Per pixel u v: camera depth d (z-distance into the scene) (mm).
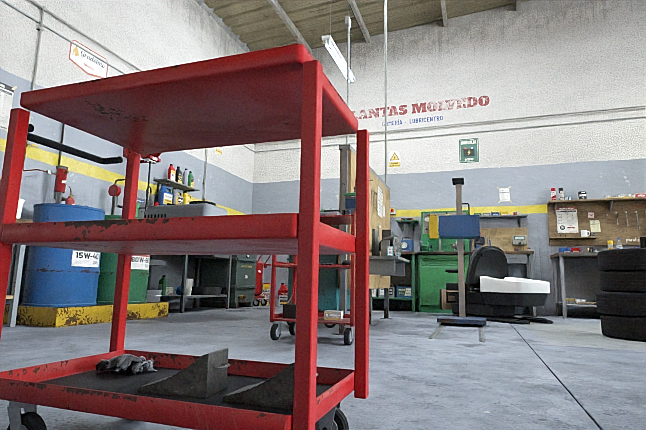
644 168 6158
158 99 990
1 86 3888
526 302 4741
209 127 1164
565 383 1814
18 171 1045
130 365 1174
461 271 4625
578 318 5715
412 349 2680
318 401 825
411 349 2679
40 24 4228
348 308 4190
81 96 984
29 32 4154
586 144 6452
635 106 6272
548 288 4882
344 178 3583
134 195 1399
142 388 984
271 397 888
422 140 7287
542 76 6806
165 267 5859
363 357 1061
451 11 7271
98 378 1114
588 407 1456
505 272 5456
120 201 5153
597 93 6508
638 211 6084
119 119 1119
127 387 1028
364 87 7787
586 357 2507
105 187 4950
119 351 1314
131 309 4225
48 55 4334
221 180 7228
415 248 7052
